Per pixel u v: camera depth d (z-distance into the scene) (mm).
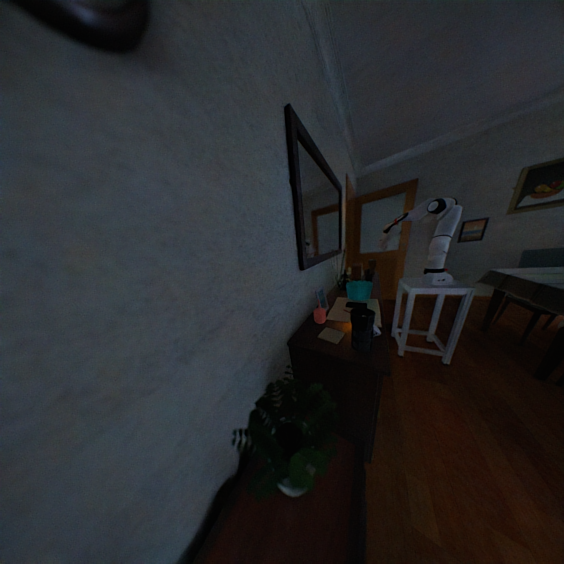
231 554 341
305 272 913
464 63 1103
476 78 1232
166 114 278
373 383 539
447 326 1830
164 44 269
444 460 783
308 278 964
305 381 765
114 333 239
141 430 277
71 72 191
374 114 1437
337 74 1026
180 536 354
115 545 257
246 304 493
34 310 181
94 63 206
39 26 172
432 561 549
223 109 376
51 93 181
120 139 231
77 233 203
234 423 482
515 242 1978
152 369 286
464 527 602
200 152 335
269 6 492
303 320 938
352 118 1445
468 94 1373
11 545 178
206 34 329
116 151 228
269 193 558
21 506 182
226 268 415
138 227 255
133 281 255
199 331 361
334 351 605
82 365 214
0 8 154
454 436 866
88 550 231
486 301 2263
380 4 762
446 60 1065
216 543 357
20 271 172
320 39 816
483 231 2072
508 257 2054
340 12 769
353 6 756
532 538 563
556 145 1609
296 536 350
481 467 743
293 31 624
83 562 228
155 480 302
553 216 1766
